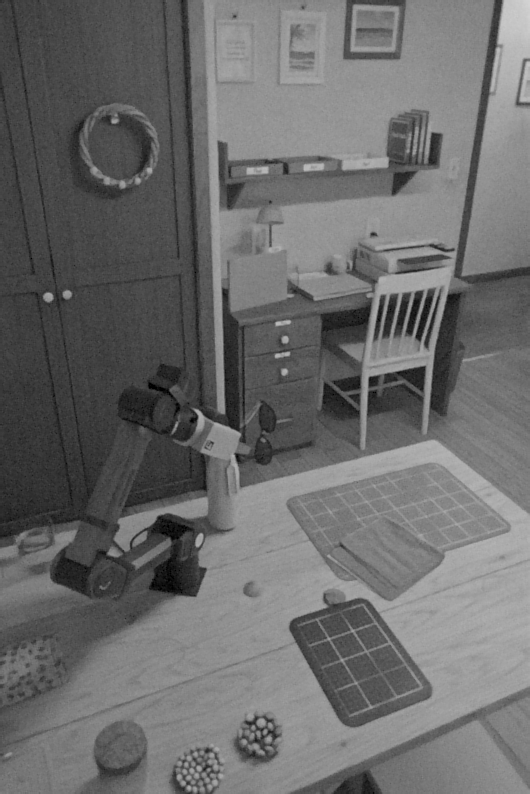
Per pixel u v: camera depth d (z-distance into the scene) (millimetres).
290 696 1062
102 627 1189
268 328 2722
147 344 2426
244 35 2637
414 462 1681
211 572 1318
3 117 1915
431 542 1399
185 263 2338
